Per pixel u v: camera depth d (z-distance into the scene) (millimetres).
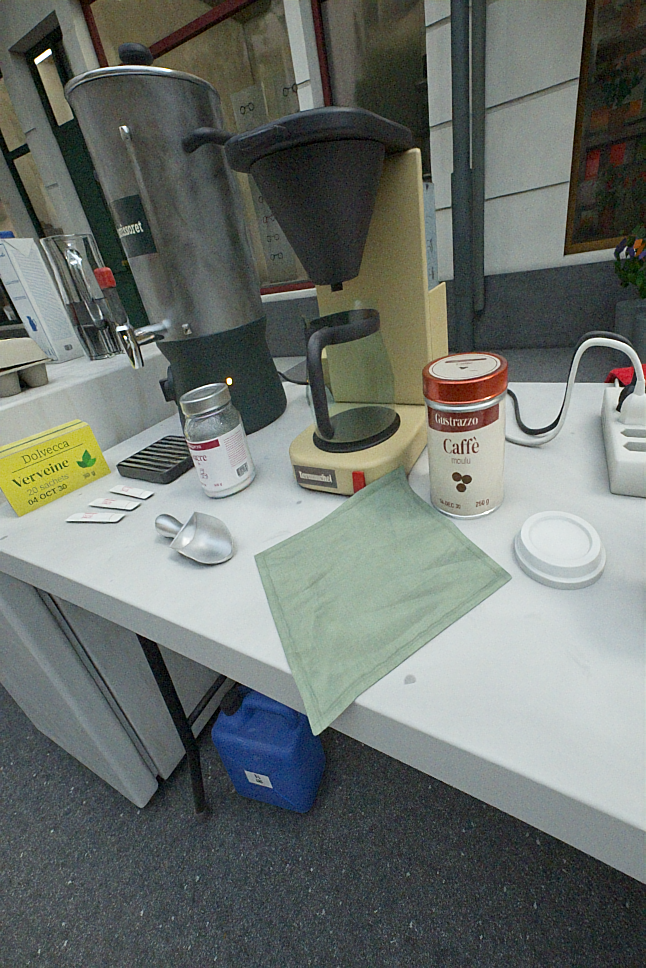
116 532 501
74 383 734
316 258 415
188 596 381
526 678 262
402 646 296
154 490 584
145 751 940
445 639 297
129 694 880
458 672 274
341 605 339
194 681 1043
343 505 454
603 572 326
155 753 953
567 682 256
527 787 222
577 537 344
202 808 923
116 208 567
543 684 257
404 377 563
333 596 349
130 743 894
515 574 339
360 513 448
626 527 366
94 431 770
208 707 1095
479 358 401
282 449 634
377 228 492
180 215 565
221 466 510
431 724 248
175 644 379
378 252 504
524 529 358
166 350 648
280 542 427
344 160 359
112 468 680
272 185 374
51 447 595
